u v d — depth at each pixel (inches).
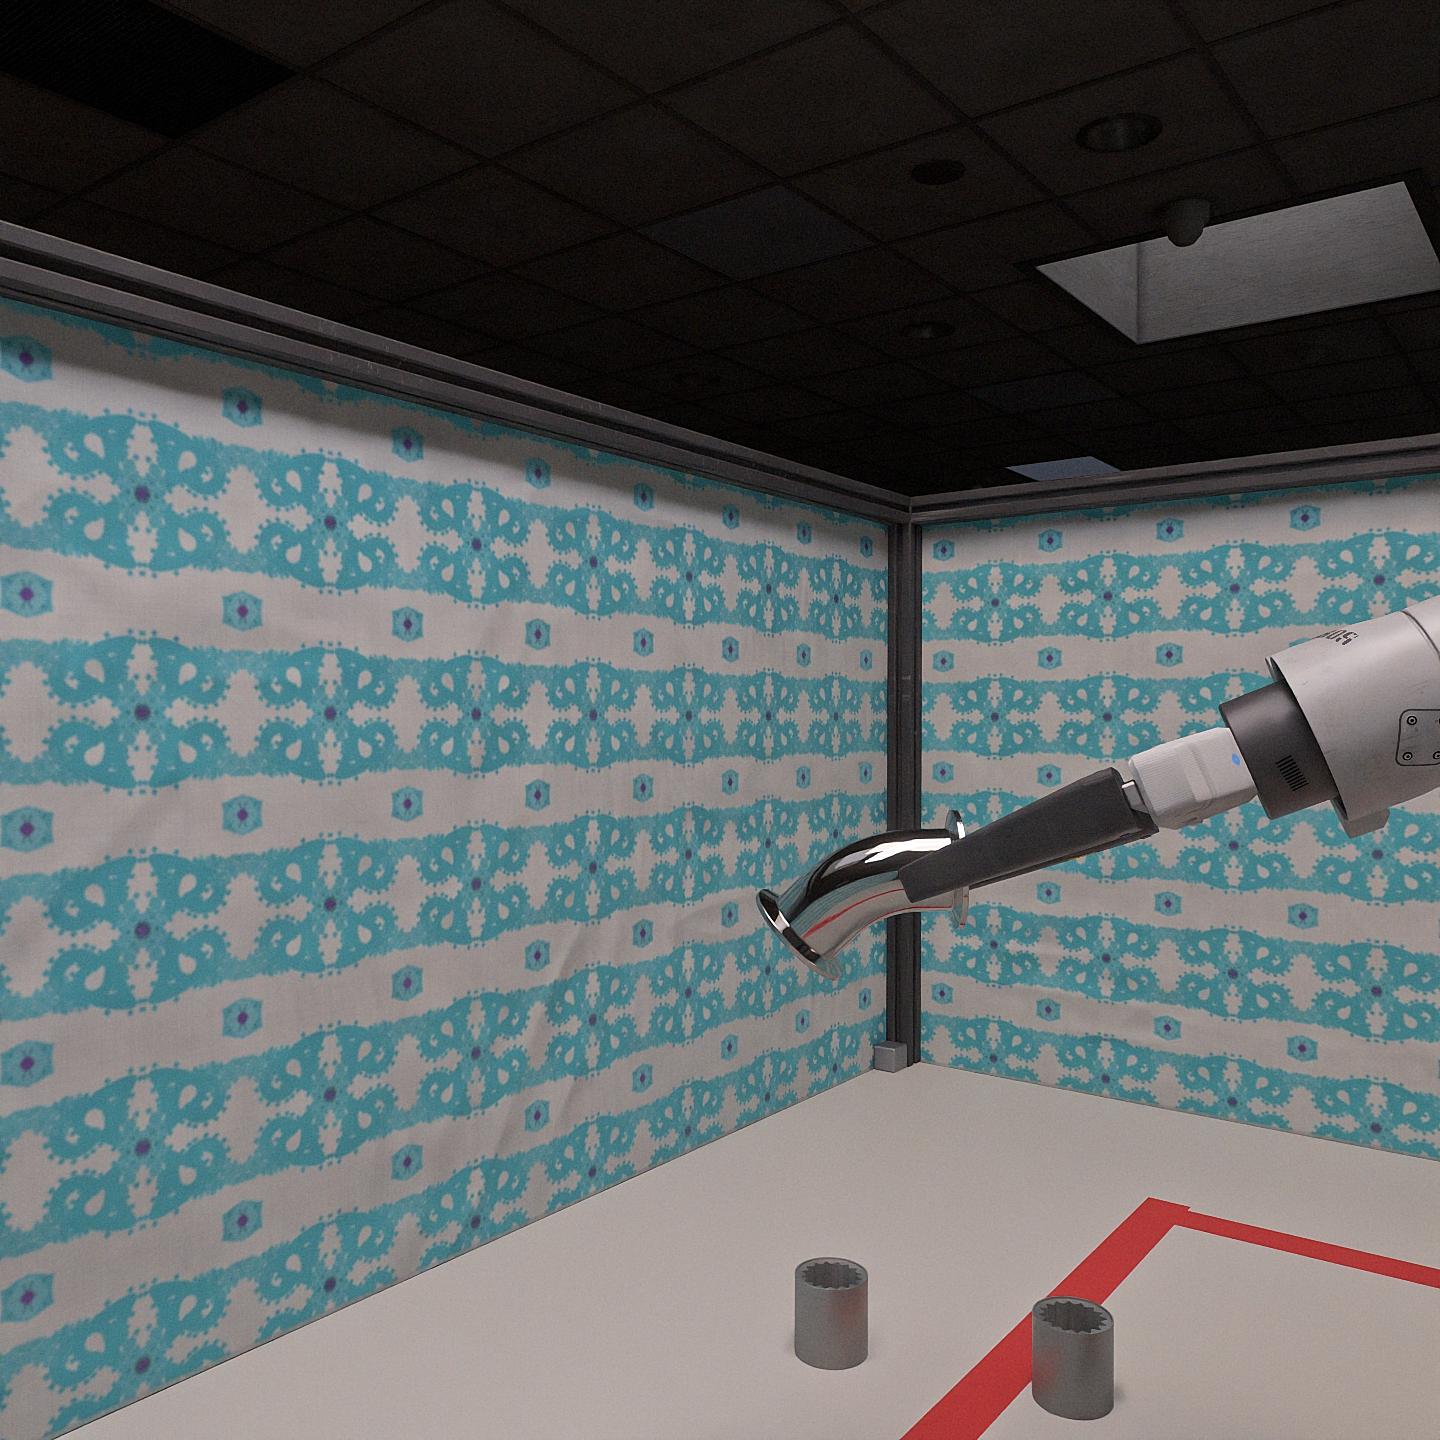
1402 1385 28.51
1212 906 47.63
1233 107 124.47
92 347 26.81
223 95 122.59
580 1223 37.54
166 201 147.66
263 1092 30.24
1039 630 51.85
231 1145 29.56
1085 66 116.76
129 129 129.75
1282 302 189.10
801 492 47.23
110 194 145.87
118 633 27.30
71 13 108.43
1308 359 204.79
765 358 211.44
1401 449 42.64
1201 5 106.74
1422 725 18.27
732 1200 39.36
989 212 150.48
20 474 25.64
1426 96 122.26
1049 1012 51.65
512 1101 36.91
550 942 38.15
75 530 26.54
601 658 39.94
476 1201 35.79
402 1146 33.64
